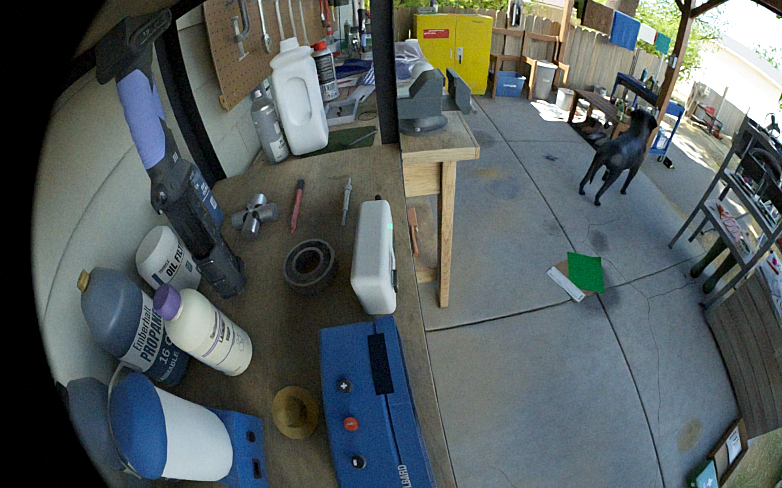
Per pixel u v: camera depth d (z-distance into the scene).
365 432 0.155
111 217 0.153
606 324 1.286
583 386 1.074
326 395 0.170
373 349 0.198
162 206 0.139
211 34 0.289
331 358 0.190
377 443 0.151
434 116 0.678
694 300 1.351
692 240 1.711
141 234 0.227
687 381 0.996
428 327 1.279
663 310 1.321
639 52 3.200
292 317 0.269
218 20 0.292
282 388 0.215
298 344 0.250
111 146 0.132
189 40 0.260
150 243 0.195
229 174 0.540
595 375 1.105
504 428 0.968
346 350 0.196
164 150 0.127
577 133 2.733
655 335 1.217
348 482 0.127
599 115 3.136
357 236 0.260
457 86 0.612
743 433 0.583
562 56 3.153
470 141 0.672
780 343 0.538
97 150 0.100
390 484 0.131
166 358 0.163
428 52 2.637
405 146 0.647
